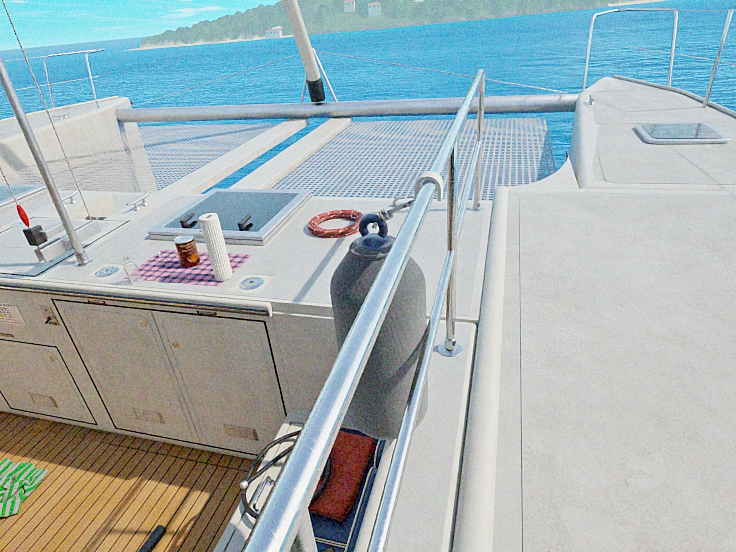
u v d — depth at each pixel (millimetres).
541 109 4815
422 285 838
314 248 1946
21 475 2178
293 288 1678
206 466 2186
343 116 5422
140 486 2120
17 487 2107
